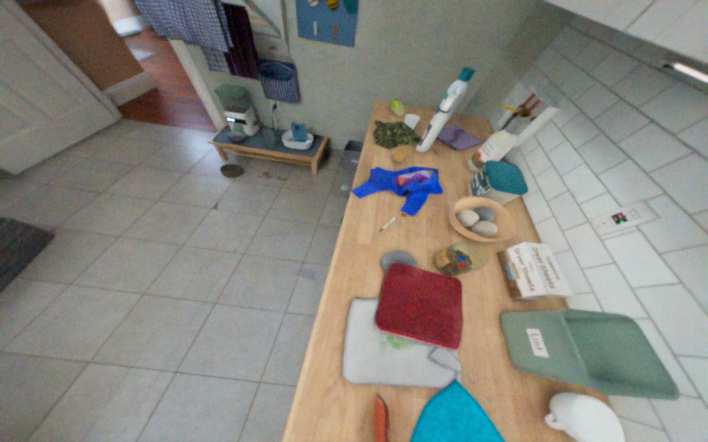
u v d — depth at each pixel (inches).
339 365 17.69
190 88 108.10
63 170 68.00
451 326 19.96
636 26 11.84
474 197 28.48
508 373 18.81
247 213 66.48
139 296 49.11
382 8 46.73
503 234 26.82
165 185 69.25
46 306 45.86
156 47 133.26
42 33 62.66
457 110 65.64
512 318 20.08
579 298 22.54
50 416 36.55
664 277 17.15
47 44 63.79
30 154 65.93
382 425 14.17
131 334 44.69
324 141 77.85
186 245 57.84
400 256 24.03
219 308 49.59
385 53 54.28
